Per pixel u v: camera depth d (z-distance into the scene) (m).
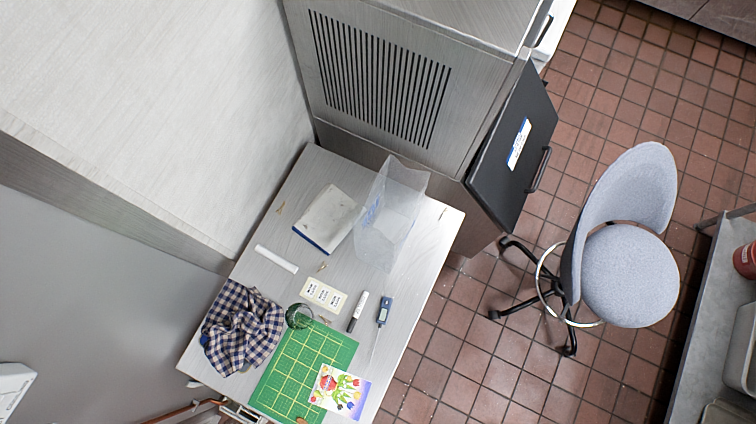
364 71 1.017
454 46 0.800
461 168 1.242
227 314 1.274
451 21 0.771
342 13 0.862
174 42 0.710
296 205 1.381
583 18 2.679
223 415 2.001
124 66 0.636
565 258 1.420
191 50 0.757
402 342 1.261
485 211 1.463
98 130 0.644
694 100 2.516
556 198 2.330
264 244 1.343
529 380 2.059
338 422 1.197
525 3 0.785
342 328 1.271
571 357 2.091
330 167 1.420
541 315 2.148
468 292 2.178
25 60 0.499
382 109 1.143
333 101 1.231
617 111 2.489
